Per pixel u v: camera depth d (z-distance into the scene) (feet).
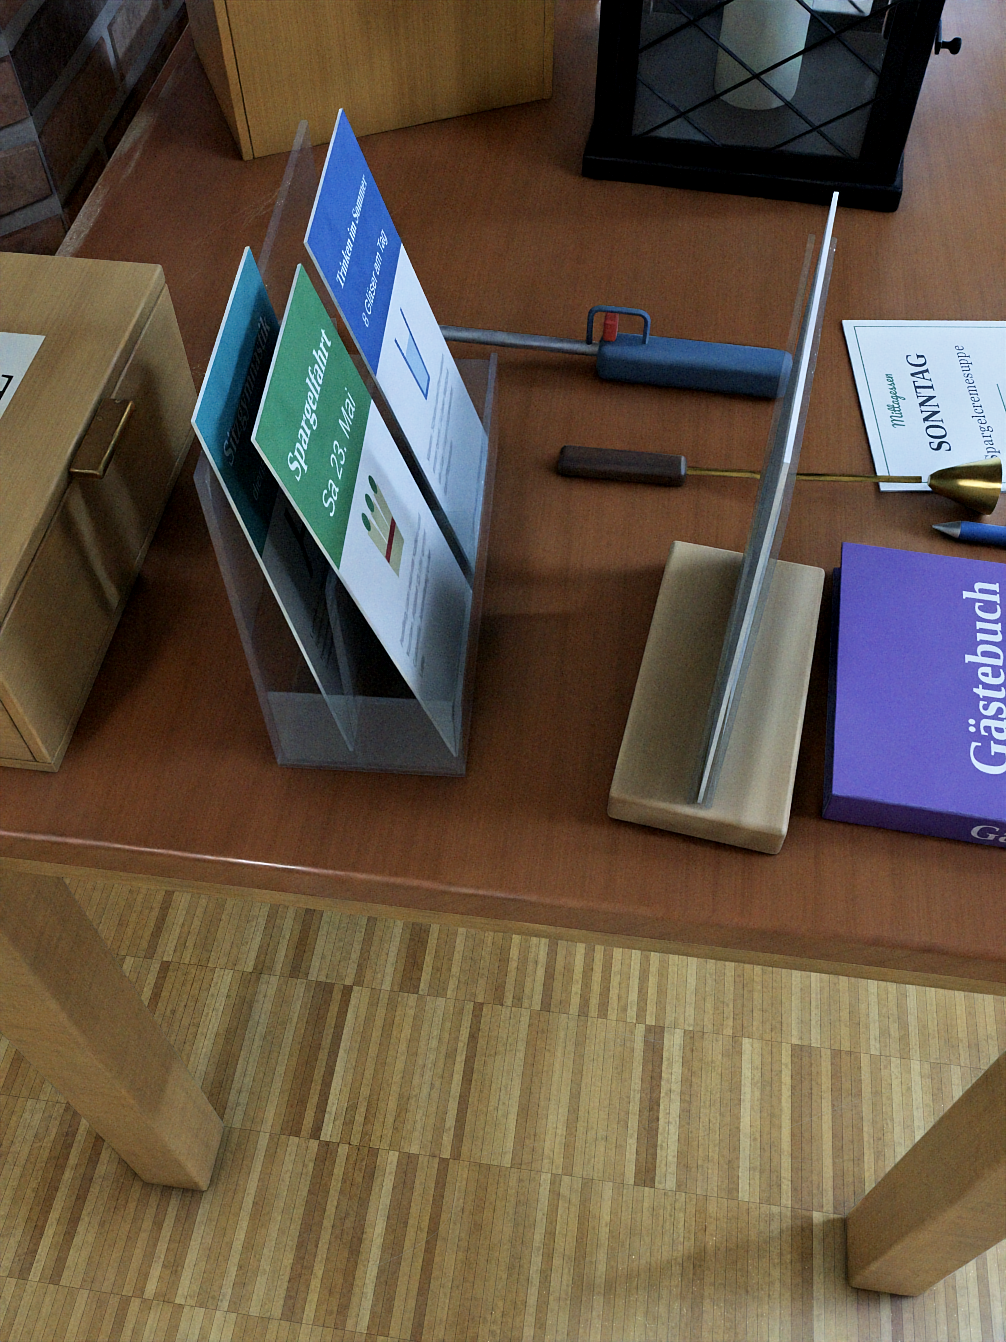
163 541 2.206
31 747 1.866
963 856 1.826
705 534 2.206
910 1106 4.026
